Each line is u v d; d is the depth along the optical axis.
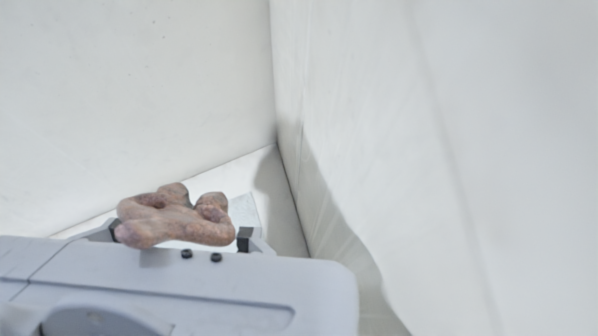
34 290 0.133
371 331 0.196
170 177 0.396
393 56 0.086
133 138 0.308
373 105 0.105
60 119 0.261
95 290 0.132
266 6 0.216
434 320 0.107
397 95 0.089
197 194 0.409
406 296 0.125
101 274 0.136
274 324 0.116
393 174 0.106
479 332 0.083
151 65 0.236
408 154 0.093
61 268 0.140
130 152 0.327
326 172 0.192
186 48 0.230
